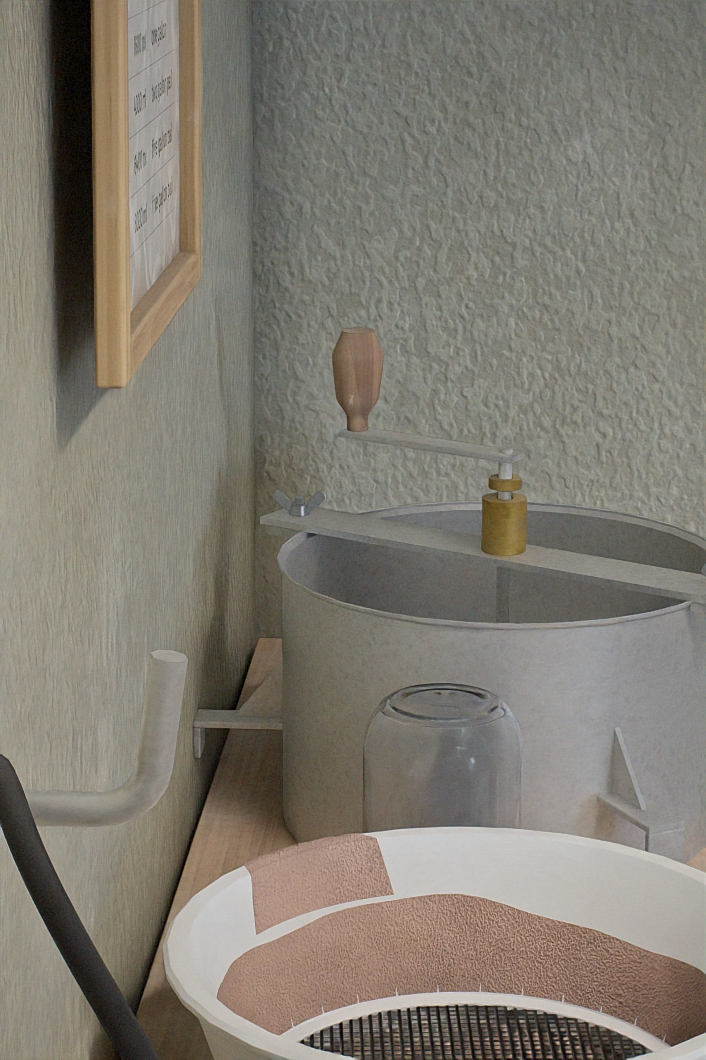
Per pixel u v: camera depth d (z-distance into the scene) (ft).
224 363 5.301
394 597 5.195
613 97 5.691
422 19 5.674
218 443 5.223
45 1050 3.388
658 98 5.685
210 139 4.981
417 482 5.939
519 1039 3.947
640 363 5.837
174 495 4.561
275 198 5.794
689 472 5.894
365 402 4.884
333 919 4.027
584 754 4.512
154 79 3.698
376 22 5.682
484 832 4.094
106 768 3.853
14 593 3.111
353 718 4.586
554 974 4.055
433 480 5.936
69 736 3.522
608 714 4.508
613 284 5.795
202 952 3.762
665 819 4.429
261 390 5.907
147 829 4.307
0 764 1.839
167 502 4.471
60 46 3.343
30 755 3.237
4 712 3.064
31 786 3.248
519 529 4.769
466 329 5.842
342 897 4.037
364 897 4.053
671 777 4.624
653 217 5.752
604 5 5.642
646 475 5.902
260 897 3.939
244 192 5.617
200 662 4.997
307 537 4.985
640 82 5.679
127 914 4.099
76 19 3.459
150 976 4.244
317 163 5.768
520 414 5.884
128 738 4.070
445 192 5.767
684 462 5.888
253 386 5.897
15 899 3.158
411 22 5.677
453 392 5.881
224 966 3.831
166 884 4.564
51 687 3.376
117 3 3.191
